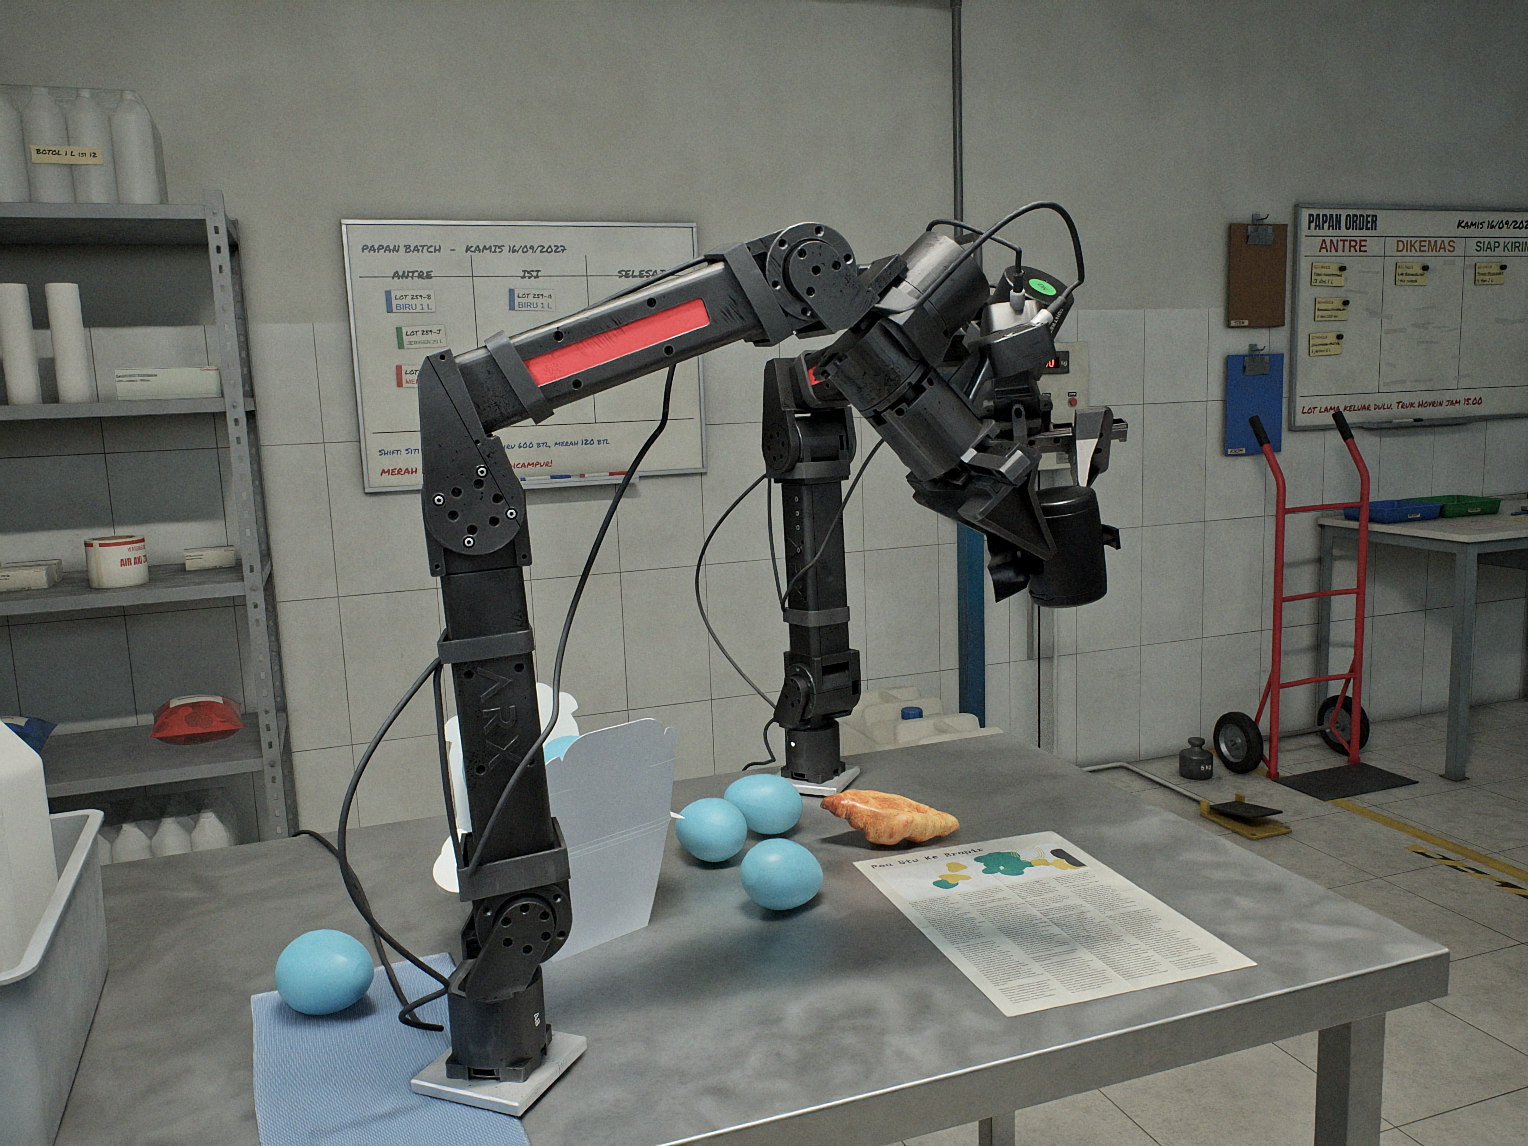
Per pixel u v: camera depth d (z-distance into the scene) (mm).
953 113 3447
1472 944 2712
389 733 3226
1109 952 929
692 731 3517
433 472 689
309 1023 862
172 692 3032
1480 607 4514
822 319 746
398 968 940
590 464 3292
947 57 3503
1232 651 4147
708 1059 803
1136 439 3899
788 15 3329
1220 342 3959
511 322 3171
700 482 3424
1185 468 3979
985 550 3766
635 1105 755
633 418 3315
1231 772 3926
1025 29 3574
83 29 2779
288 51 2927
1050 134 3648
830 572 1277
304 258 3000
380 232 3034
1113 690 4001
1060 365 3585
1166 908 1002
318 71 2955
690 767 3530
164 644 3011
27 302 2526
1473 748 4078
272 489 3047
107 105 2815
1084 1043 810
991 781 1335
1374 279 4121
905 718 3354
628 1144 716
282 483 3053
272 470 3041
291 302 3004
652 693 3460
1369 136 4050
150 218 2482
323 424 3067
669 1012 866
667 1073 789
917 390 790
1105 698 3995
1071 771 1359
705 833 1108
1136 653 4013
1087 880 1063
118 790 3020
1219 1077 2238
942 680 3777
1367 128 4043
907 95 3478
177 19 2839
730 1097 759
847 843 1171
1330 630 4283
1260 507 4105
